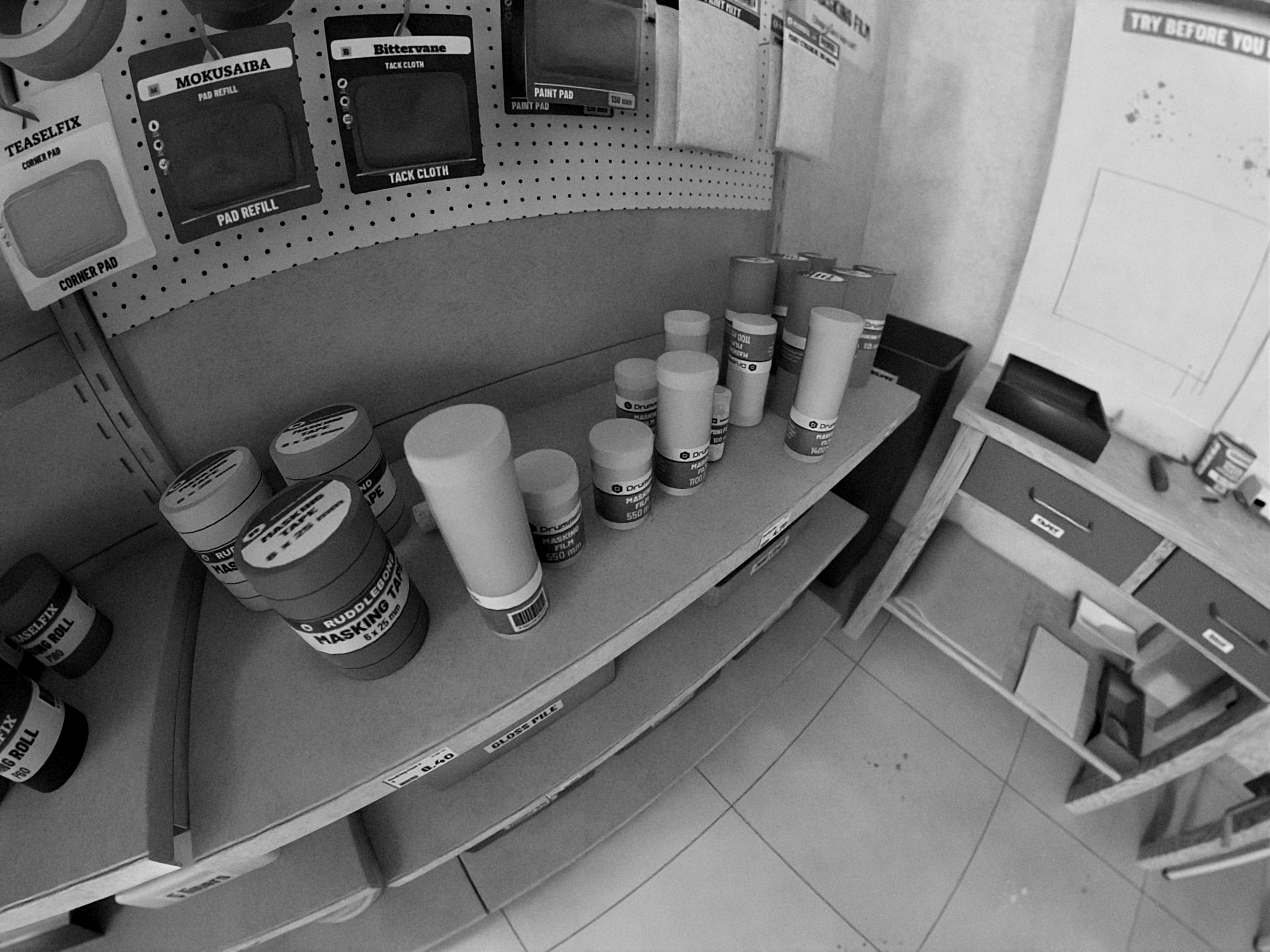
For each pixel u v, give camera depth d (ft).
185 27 0.486
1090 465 1.628
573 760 1.689
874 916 1.788
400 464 1.784
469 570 0.880
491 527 0.809
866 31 2.228
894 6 2.177
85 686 0.621
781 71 1.475
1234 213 0.842
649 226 2.035
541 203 1.600
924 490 4.353
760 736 3.115
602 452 1.231
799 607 3.695
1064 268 2.069
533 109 1.204
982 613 3.075
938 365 3.408
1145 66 0.881
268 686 0.889
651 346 2.502
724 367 2.288
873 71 2.537
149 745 0.571
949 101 2.370
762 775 2.836
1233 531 1.035
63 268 0.449
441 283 1.555
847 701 3.274
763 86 1.884
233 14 0.428
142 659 0.751
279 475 1.460
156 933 0.580
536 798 1.545
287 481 1.067
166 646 0.819
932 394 2.662
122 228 0.521
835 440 1.856
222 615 1.061
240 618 1.062
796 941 1.761
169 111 0.448
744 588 2.491
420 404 1.766
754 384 1.814
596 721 1.851
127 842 0.373
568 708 1.840
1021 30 1.542
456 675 0.987
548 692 1.012
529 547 0.951
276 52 0.527
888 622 3.910
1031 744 2.507
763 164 2.225
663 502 1.539
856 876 2.060
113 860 0.327
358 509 0.819
